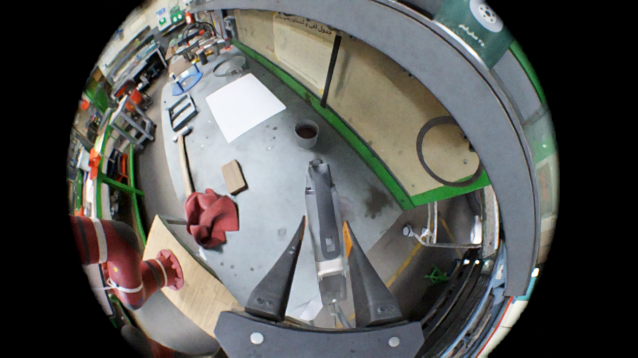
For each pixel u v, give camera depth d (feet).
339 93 1.178
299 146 1.592
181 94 1.727
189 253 1.444
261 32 1.254
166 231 1.440
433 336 1.321
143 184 3.680
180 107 1.624
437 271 3.742
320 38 0.846
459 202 4.953
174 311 2.406
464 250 4.260
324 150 1.616
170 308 2.397
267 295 0.206
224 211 1.221
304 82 1.450
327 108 1.562
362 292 0.247
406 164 1.059
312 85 1.385
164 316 2.093
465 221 4.706
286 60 1.377
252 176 1.451
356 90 1.009
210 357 1.552
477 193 4.431
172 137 1.478
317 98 1.593
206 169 1.415
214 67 1.889
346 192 1.502
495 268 1.256
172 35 4.139
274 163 1.515
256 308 0.175
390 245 4.153
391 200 1.528
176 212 3.690
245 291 1.105
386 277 3.824
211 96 1.725
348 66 0.893
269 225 1.333
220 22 1.705
